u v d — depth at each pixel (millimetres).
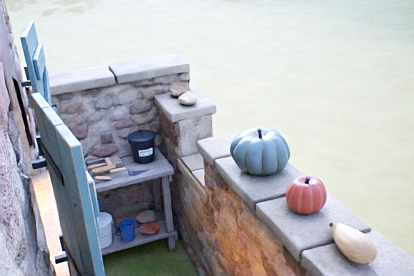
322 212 1958
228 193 2554
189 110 3150
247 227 2294
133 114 3532
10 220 617
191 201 3140
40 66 2179
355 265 1659
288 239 1825
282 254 2048
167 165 3379
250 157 2162
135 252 3641
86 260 1165
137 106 3504
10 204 641
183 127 3171
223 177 2378
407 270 1619
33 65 2099
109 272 3455
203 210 2932
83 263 1230
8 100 1074
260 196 2100
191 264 3466
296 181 1933
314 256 1713
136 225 3673
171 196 3820
